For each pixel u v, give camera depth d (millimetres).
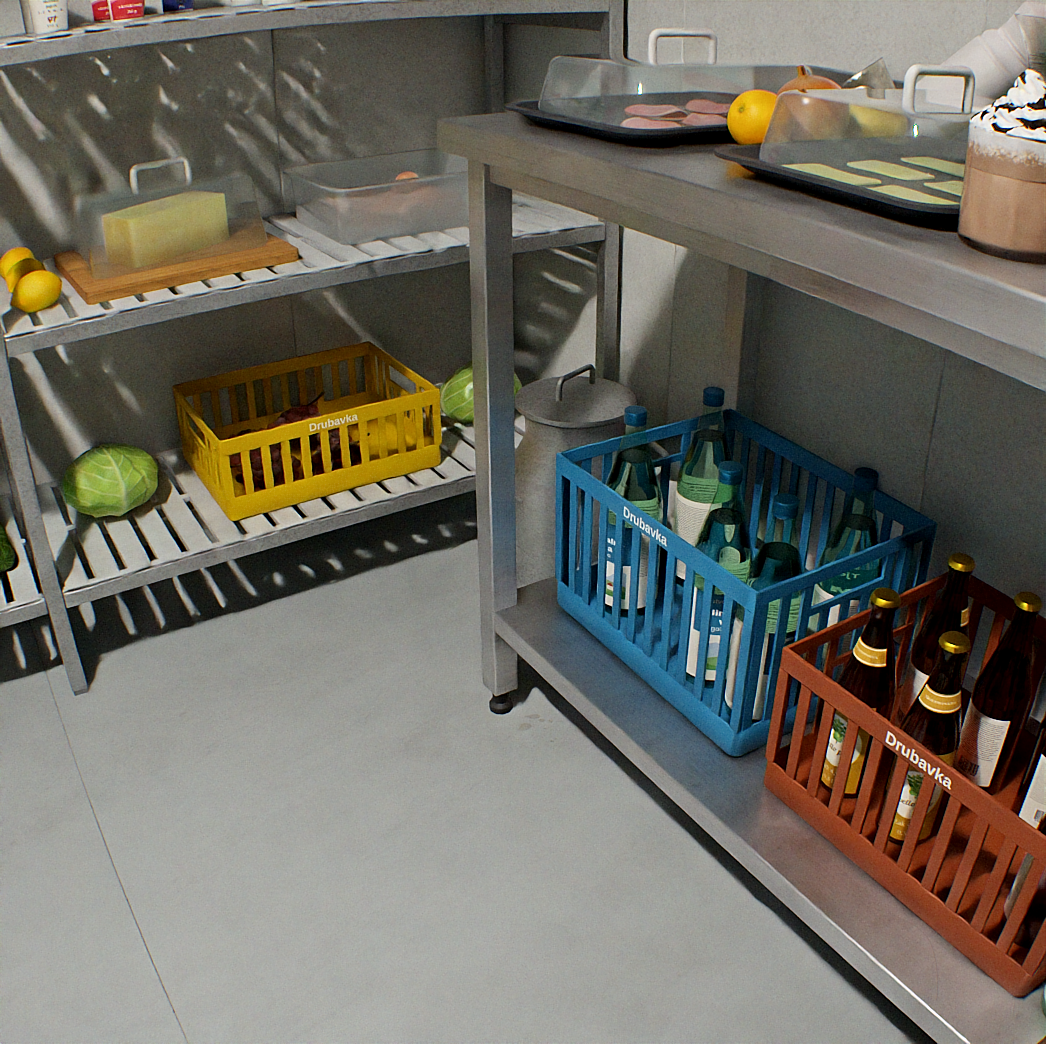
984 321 655
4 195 1632
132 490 1697
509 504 1449
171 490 1845
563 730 1594
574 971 1205
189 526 1732
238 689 1671
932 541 1267
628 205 947
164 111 1721
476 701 1654
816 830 1136
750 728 1229
